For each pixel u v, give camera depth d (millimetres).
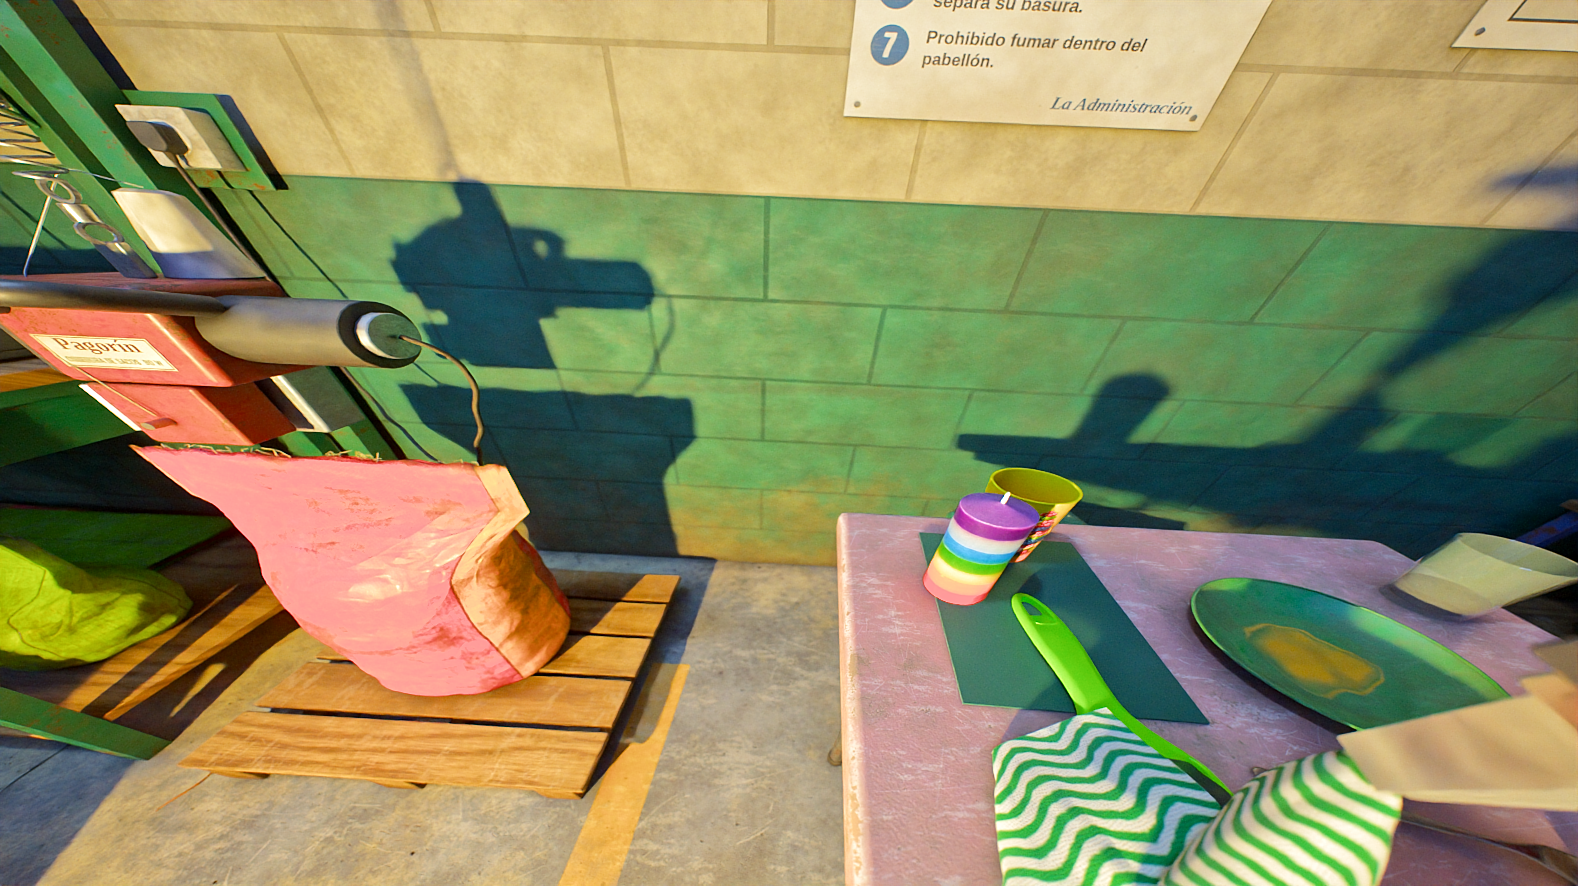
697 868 669
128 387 430
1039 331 788
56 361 409
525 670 821
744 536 1240
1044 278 725
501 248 732
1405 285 707
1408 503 1036
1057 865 227
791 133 609
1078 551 506
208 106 599
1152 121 579
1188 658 374
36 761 763
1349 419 885
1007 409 906
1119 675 353
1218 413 889
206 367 409
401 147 641
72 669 788
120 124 594
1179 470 998
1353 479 993
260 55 578
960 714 320
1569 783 116
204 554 1075
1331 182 619
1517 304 719
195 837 678
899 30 531
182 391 429
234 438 471
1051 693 335
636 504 1166
